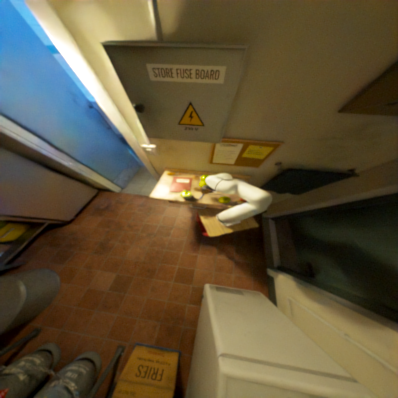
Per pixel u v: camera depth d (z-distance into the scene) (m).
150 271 1.264
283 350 0.544
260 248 1.412
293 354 0.530
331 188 0.844
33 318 1.046
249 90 0.388
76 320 1.042
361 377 0.514
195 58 0.271
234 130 0.540
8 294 0.889
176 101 0.366
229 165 0.788
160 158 0.830
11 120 0.752
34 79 0.795
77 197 1.471
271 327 0.681
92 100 1.812
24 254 1.347
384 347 0.479
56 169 1.275
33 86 0.797
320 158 0.641
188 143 0.655
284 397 0.403
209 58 0.268
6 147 0.950
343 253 0.802
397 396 0.428
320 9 0.242
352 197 0.743
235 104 0.434
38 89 0.821
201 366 0.651
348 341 0.577
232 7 0.252
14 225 1.214
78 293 1.150
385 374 0.462
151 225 1.570
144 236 1.483
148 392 0.708
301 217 1.205
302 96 0.386
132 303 1.112
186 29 0.287
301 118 0.453
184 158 0.795
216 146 0.637
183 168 0.923
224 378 0.424
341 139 0.517
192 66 0.284
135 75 0.315
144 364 0.829
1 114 0.714
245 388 0.412
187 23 0.278
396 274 0.581
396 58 0.290
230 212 0.447
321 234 0.973
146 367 0.813
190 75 0.301
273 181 0.820
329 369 0.484
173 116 0.416
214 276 1.245
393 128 0.447
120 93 0.447
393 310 0.554
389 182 0.581
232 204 0.788
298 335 0.647
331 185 0.850
